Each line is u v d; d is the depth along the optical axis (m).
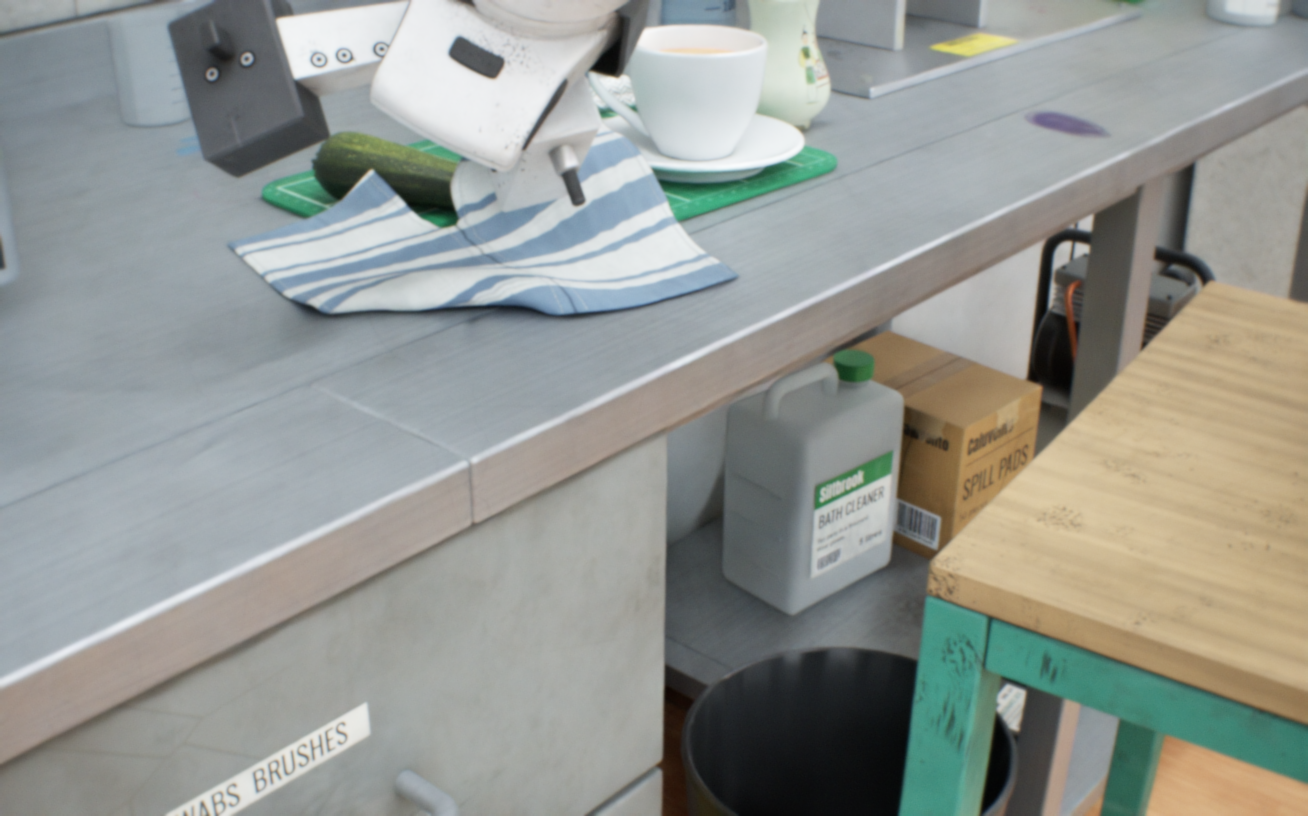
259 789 0.571
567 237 0.789
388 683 0.609
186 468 0.585
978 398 1.825
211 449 0.599
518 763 0.692
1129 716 0.556
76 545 0.532
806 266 0.781
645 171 0.811
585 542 0.679
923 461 1.814
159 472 0.582
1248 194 2.648
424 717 0.633
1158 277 2.050
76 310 0.731
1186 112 1.078
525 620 0.664
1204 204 2.714
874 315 0.789
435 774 0.649
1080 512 0.617
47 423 0.620
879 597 1.784
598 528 0.683
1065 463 0.655
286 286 0.750
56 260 0.795
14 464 0.587
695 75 0.866
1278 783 1.732
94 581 0.511
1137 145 0.995
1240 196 2.660
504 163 0.590
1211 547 0.591
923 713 0.613
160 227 0.840
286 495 0.566
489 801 0.684
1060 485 0.638
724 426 1.911
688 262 0.776
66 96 1.090
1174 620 0.545
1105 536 0.600
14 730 0.466
